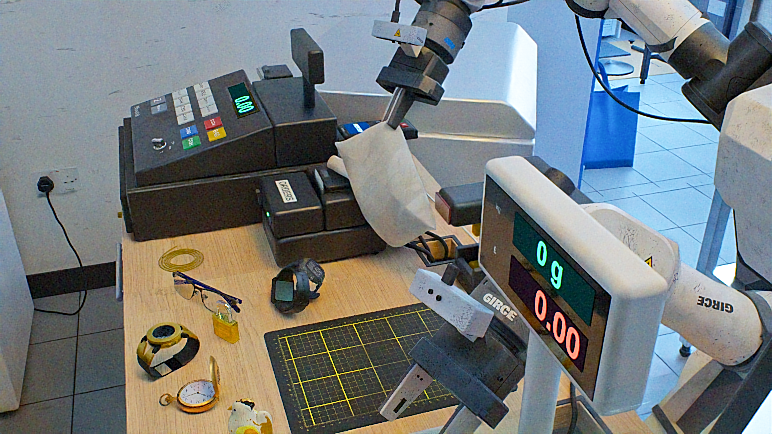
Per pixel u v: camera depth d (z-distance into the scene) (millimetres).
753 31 1138
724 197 1120
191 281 1135
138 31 2390
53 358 2410
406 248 1282
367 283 1188
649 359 472
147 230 1292
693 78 1213
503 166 586
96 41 2365
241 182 1304
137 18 2371
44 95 2393
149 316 1113
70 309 2643
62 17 2302
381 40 2147
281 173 1320
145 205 1269
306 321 1101
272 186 1241
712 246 2193
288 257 1205
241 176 1302
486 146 1753
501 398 696
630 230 692
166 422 922
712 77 1176
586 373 491
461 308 649
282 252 1197
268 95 1415
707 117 1180
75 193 2573
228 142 1276
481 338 699
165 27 2410
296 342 1054
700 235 3089
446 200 1091
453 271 681
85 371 2354
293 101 1387
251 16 2478
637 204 3328
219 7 2433
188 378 992
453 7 1142
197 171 1282
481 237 627
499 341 694
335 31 2233
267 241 1303
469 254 1196
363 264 1237
